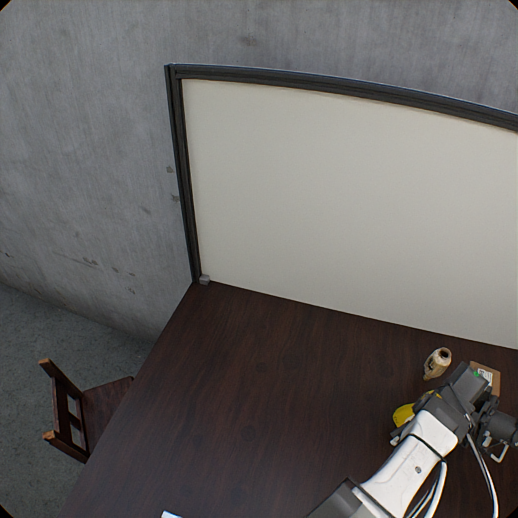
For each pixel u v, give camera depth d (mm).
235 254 1081
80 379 1771
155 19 782
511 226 738
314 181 832
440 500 668
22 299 2183
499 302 893
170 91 748
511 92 639
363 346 1009
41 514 1214
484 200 722
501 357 969
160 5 754
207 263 1149
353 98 673
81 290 1861
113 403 1338
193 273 1161
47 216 1501
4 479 1300
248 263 1091
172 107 777
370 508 293
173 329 1037
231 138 819
